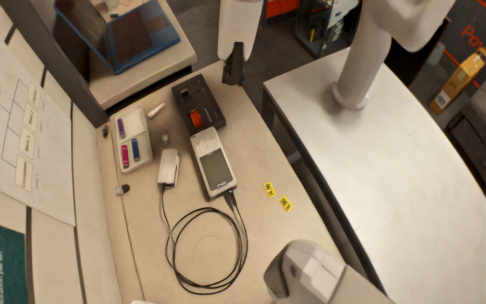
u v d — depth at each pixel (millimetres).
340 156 509
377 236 415
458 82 1128
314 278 91
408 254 386
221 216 374
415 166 469
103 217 386
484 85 1018
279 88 624
